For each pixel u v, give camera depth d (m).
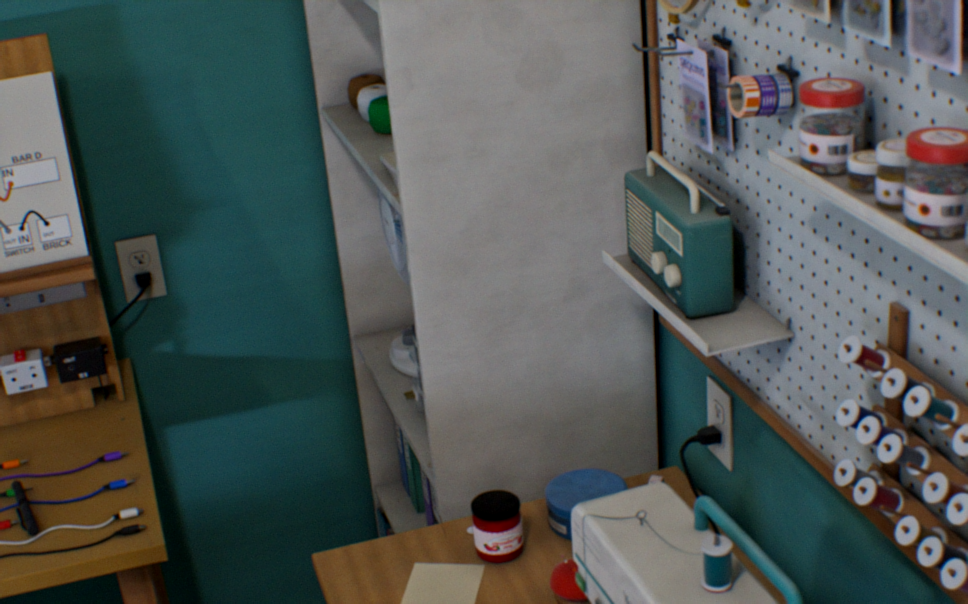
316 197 2.399
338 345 2.525
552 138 1.815
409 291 2.481
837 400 1.461
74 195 2.013
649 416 2.039
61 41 2.162
